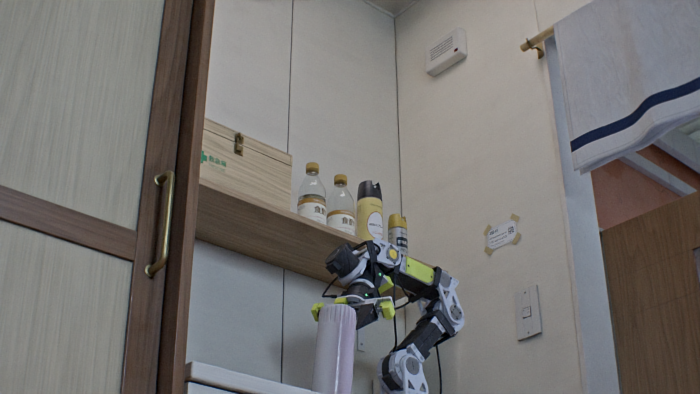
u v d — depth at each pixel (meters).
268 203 2.071
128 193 1.490
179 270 1.445
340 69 2.762
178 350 1.384
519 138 2.428
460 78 2.687
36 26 1.486
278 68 2.588
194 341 2.079
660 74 2.051
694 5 2.040
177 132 1.594
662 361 3.021
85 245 1.398
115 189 1.476
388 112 2.836
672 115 1.990
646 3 2.149
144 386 1.373
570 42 2.309
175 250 1.476
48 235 1.367
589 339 2.087
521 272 2.280
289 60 2.630
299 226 2.133
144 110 1.573
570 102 2.248
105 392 1.334
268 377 2.177
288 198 2.137
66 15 1.534
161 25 1.666
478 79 2.625
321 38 2.758
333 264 1.927
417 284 2.064
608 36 2.231
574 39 2.302
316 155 2.560
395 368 1.904
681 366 2.961
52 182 1.404
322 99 2.661
